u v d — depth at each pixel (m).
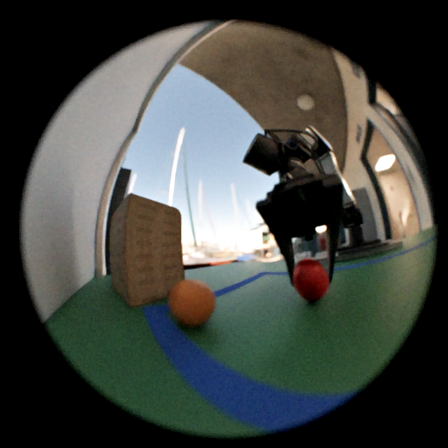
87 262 0.148
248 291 0.195
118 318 0.070
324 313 0.074
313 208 0.118
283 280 0.226
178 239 0.219
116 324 0.059
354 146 0.916
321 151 0.274
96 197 0.197
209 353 0.055
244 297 0.169
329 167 0.273
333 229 0.094
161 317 0.101
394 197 1.042
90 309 0.056
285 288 0.177
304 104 0.720
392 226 0.680
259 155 0.150
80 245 0.117
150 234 0.165
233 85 0.652
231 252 5.430
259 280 0.259
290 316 0.092
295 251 7.233
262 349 0.055
